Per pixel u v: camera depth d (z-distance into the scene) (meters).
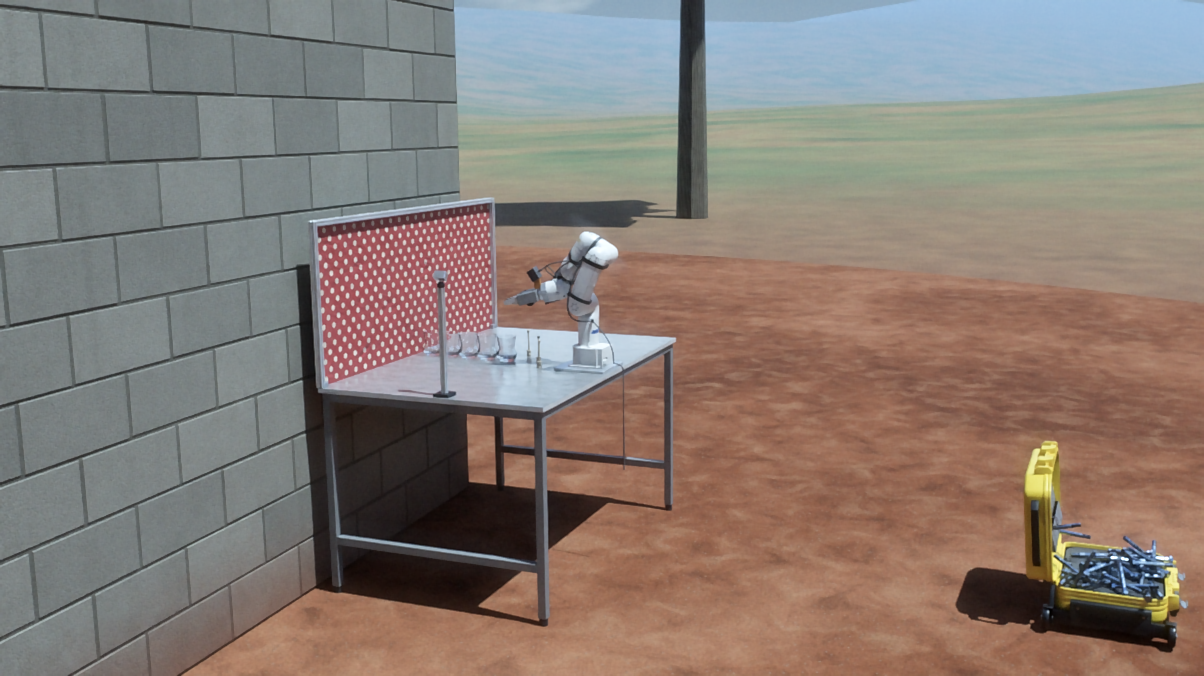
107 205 3.345
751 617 4.149
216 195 3.793
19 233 3.058
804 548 4.816
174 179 3.603
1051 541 3.973
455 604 4.288
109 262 3.362
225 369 3.879
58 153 3.168
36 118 3.092
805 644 3.929
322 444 4.443
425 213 4.897
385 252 4.632
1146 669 3.725
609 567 4.631
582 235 4.479
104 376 3.370
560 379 4.370
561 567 4.637
